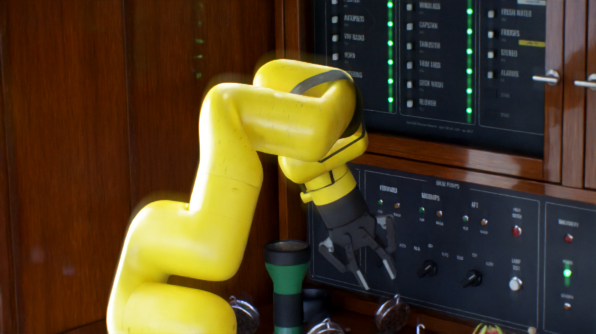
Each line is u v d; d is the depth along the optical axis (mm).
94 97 2692
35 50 2585
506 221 2724
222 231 1991
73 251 2703
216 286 2976
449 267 2829
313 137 2049
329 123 2064
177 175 2862
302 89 2141
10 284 2609
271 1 2984
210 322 1959
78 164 2686
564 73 2534
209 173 2009
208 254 1986
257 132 2069
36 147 2614
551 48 2544
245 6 2934
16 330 2634
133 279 2035
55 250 2674
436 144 2741
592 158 2527
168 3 2789
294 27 2922
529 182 2618
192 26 2840
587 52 2500
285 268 2707
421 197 2845
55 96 2629
